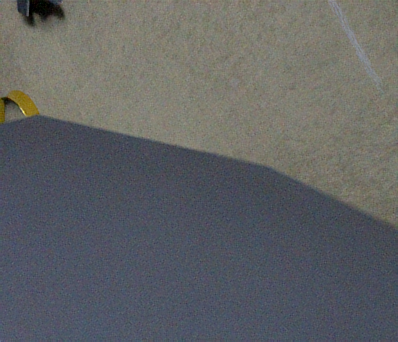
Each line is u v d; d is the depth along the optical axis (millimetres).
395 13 125
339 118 153
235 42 160
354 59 139
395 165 151
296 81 155
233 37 159
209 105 184
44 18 214
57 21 210
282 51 151
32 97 261
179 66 182
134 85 204
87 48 208
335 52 141
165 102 198
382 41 131
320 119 158
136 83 202
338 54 141
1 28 239
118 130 230
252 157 187
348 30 135
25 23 225
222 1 154
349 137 155
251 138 181
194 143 202
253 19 151
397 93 137
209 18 161
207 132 194
